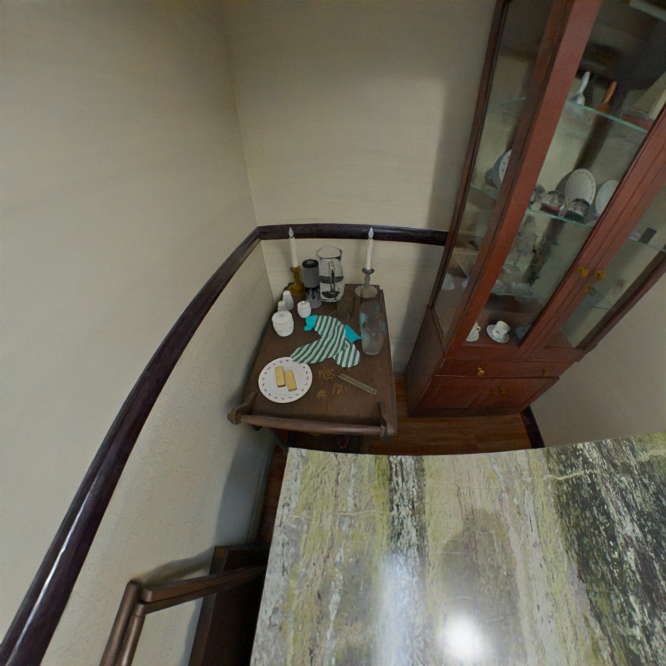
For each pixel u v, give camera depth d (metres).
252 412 0.604
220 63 0.401
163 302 0.423
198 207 0.492
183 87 0.322
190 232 0.481
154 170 0.328
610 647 0.108
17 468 0.143
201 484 0.541
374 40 0.386
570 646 0.122
